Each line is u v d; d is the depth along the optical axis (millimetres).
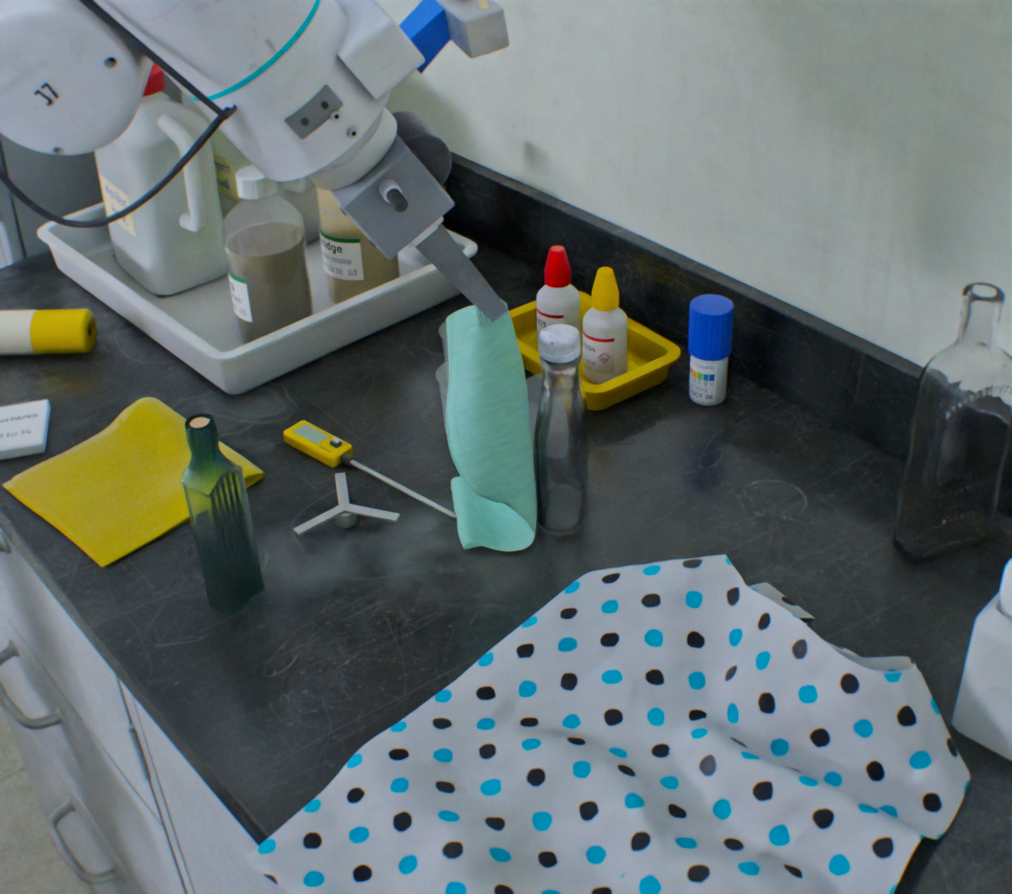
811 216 1048
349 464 1069
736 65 1046
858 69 952
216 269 1343
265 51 679
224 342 1244
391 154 763
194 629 920
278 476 1068
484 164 1373
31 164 1465
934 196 943
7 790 1956
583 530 994
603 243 1240
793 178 1047
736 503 1012
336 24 707
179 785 964
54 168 1486
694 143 1120
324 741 828
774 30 1000
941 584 922
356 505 1005
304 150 725
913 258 982
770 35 1005
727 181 1107
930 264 971
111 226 1363
